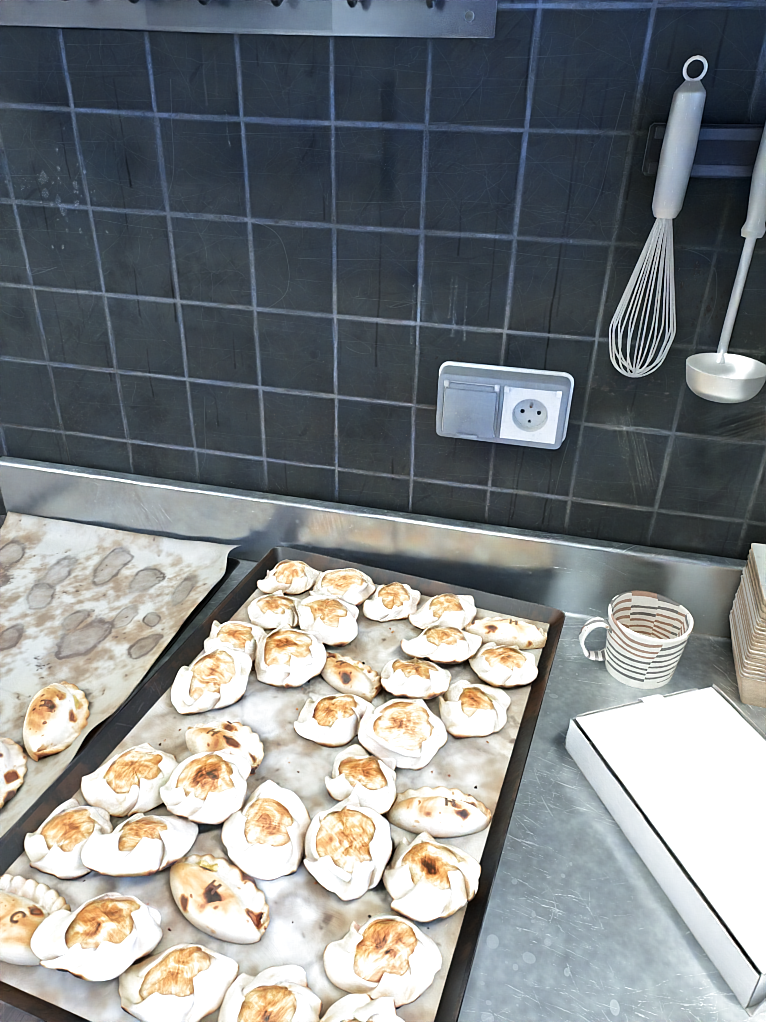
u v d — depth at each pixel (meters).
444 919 0.623
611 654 0.900
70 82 0.868
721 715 0.802
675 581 0.953
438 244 0.854
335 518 1.030
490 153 0.799
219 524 1.082
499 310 0.873
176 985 0.558
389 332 0.916
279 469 1.047
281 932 0.612
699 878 0.642
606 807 0.748
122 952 0.568
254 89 0.825
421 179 0.827
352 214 0.861
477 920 0.613
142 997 0.552
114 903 0.599
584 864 0.697
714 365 0.801
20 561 1.086
